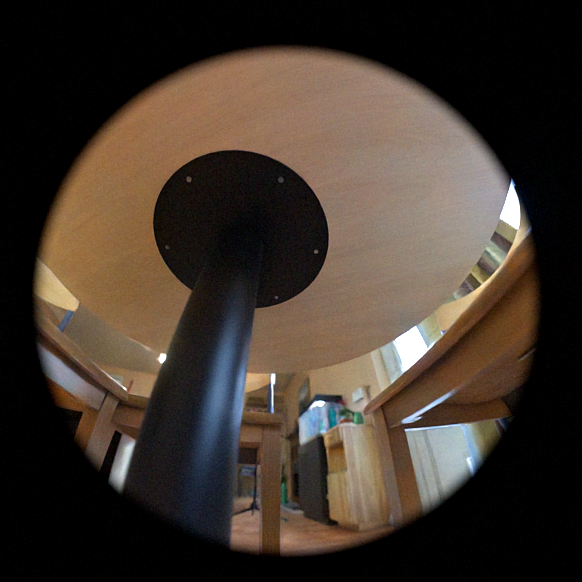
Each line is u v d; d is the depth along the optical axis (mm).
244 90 254
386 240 438
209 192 361
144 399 410
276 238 431
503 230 689
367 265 486
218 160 322
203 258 463
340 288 537
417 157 316
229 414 190
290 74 240
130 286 526
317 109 275
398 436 340
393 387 320
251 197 370
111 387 333
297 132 299
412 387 305
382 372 1706
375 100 260
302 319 623
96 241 423
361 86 248
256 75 240
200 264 474
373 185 357
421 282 521
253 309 315
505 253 702
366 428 1522
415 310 599
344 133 298
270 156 326
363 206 386
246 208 385
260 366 828
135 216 389
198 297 269
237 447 188
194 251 449
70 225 387
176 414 164
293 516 1742
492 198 351
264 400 4719
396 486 285
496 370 301
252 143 310
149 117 268
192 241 431
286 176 345
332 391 2437
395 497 279
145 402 402
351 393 2011
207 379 194
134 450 149
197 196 365
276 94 260
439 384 251
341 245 449
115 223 396
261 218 400
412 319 629
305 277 504
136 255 457
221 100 262
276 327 649
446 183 343
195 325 234
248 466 3465
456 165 317
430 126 278
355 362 2056
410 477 292
